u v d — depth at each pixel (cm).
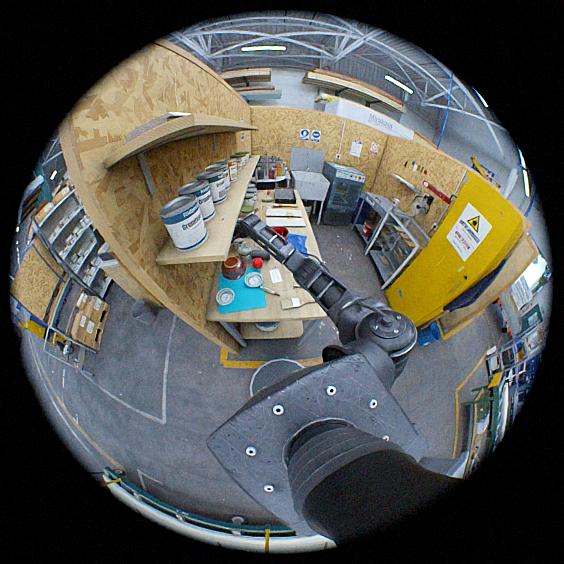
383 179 205.0
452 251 76.0
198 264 62.4
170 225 27.6
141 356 118.9
